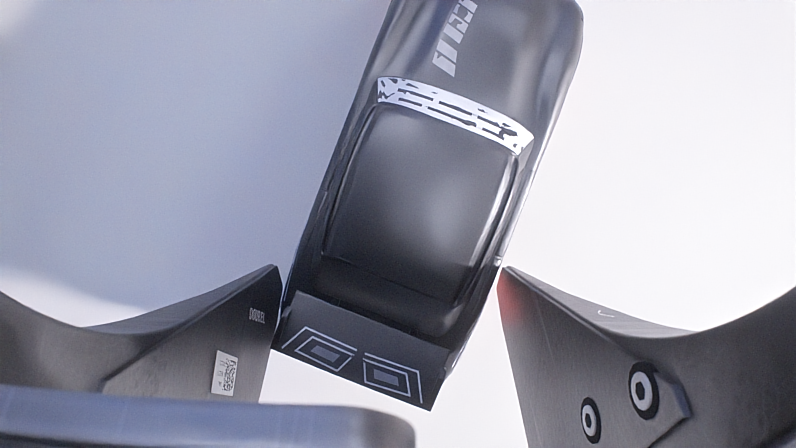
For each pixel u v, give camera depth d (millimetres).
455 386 182
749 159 171
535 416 117
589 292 177
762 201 172
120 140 184
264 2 179
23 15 184
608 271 177
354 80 178
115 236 186
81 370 57
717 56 170
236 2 179
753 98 170
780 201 171
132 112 183
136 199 185
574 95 174
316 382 185
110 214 186
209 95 181
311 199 181
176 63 182
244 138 181
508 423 181
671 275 175
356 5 177
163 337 78
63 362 53
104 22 182
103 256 187
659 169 174
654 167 174
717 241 174
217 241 184
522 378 127
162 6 181
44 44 184
